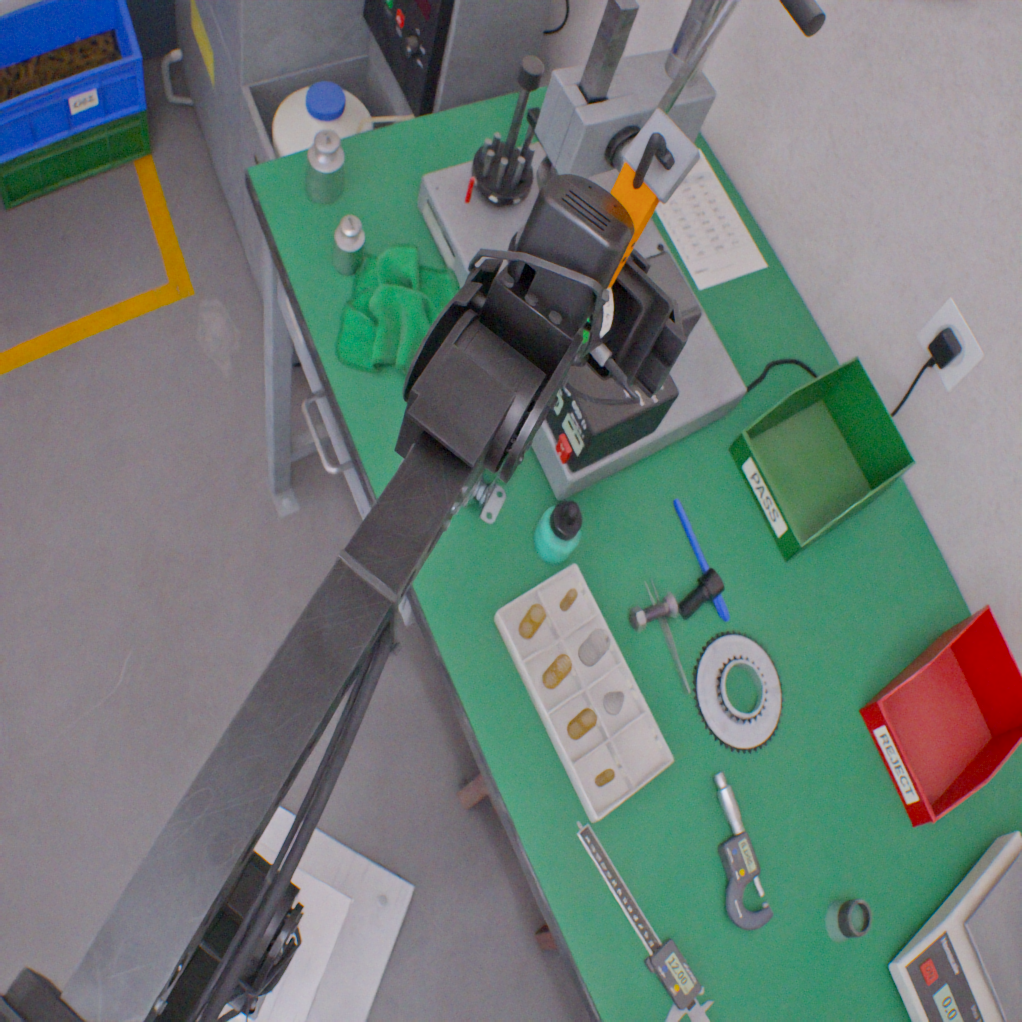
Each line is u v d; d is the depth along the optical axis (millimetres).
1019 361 980
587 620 968
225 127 1763
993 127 912
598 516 1044
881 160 1083
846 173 1145
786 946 899
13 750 1455
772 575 1078
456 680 923
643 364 629
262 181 1103
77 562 1625
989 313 1002
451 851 1616
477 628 951
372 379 1034
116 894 1419
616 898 873
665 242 1246
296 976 758
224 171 1894
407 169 1173
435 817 1634
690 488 1094
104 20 1929
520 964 1566
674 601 994
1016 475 1030
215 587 1687
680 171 507
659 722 964
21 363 1743
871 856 966
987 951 876
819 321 1280
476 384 453
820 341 1257
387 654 421
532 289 498
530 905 1614
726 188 1330
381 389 1032
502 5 1338
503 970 1554
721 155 1359
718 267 1256
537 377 472
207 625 1654
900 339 1149
